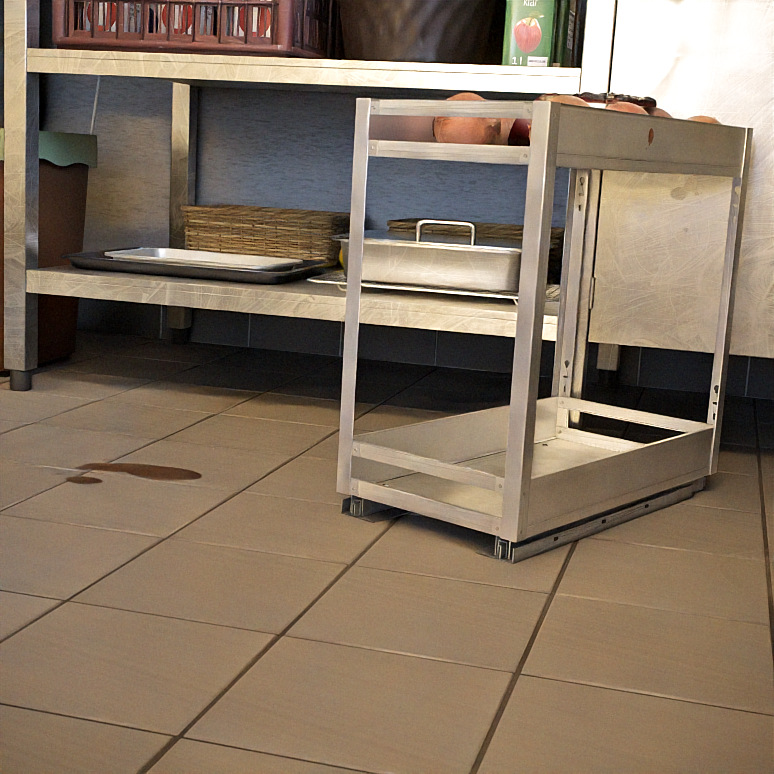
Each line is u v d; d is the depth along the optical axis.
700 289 1.714
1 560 1.213
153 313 2.680
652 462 1.490
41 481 1.503
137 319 2.692
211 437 1.785
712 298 1.712
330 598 1.159
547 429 1.766
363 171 1.359
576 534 1.382
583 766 0.860
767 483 1.701
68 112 2.660
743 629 1.141
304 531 1.362
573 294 1.744
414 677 0.992
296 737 0.878
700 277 1.711
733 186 1.578
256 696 0.941
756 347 1.706
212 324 2.647
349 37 1.905
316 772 0.830
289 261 2.127
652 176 1.708
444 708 0.939
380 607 1.144
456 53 1.879
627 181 1.718
